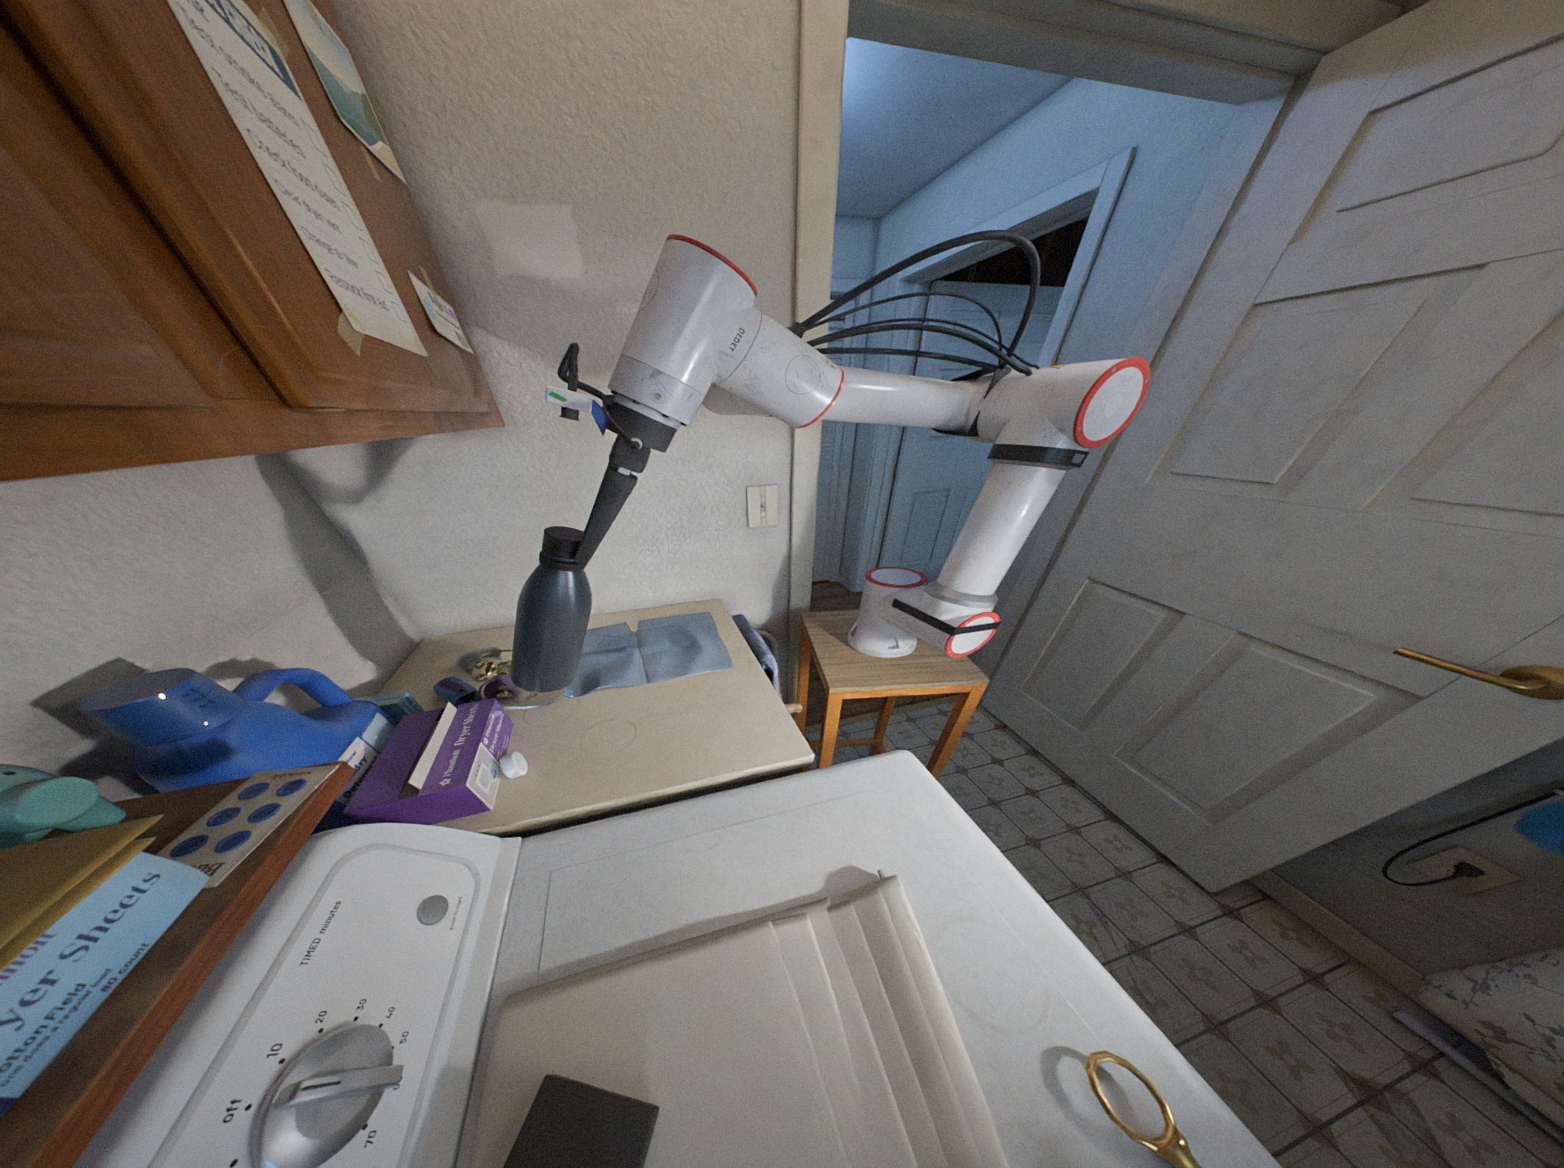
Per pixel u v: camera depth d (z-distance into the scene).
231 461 0.563
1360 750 0.775
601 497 0.360
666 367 0.331
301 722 0.437
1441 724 0.685
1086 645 1.256
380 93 0.465
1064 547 1.251
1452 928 0.814
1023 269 2.166
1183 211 0.928
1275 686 0.871
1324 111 0.665
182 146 0.182
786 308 0.692
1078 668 1.298
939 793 0.501
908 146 1.311
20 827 0.226
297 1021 0.253
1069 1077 0.288
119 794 0.374
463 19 0.449
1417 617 0.685
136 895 0.212
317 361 0.235
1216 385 0.863
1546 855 0.703
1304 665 0.829
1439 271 0.606
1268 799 0.919
